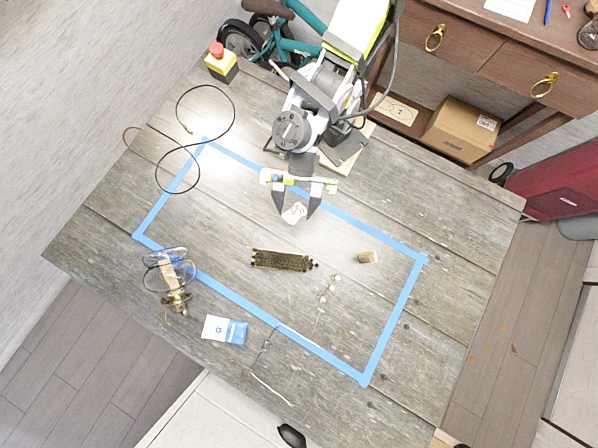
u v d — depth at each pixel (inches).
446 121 44.15
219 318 19.84
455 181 22.99
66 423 44.88
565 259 51.41
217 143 23.84
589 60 24.63
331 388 19.21
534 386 46.21
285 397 19.07
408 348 19.84
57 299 49.64
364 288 20.87
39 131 33.40
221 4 49.99
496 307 49.31
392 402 19.00
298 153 14.98
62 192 40.34
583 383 42.18
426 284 20.94
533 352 47.49
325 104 12.07
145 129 24.18
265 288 20.86
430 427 18.63
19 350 47.57
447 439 43.06
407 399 19.04
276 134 12.55
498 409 45.38
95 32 33.43
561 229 52.05
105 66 36.64
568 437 40.07
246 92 25.12
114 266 21.27
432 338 20.00
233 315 20.39
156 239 21.79
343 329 20.15
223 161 23.43
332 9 43.25
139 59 40.66
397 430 18.59
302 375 19.41
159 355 47.37
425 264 21.30
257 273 21.14
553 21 25.66
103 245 21.67
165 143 23.85
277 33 41.51
